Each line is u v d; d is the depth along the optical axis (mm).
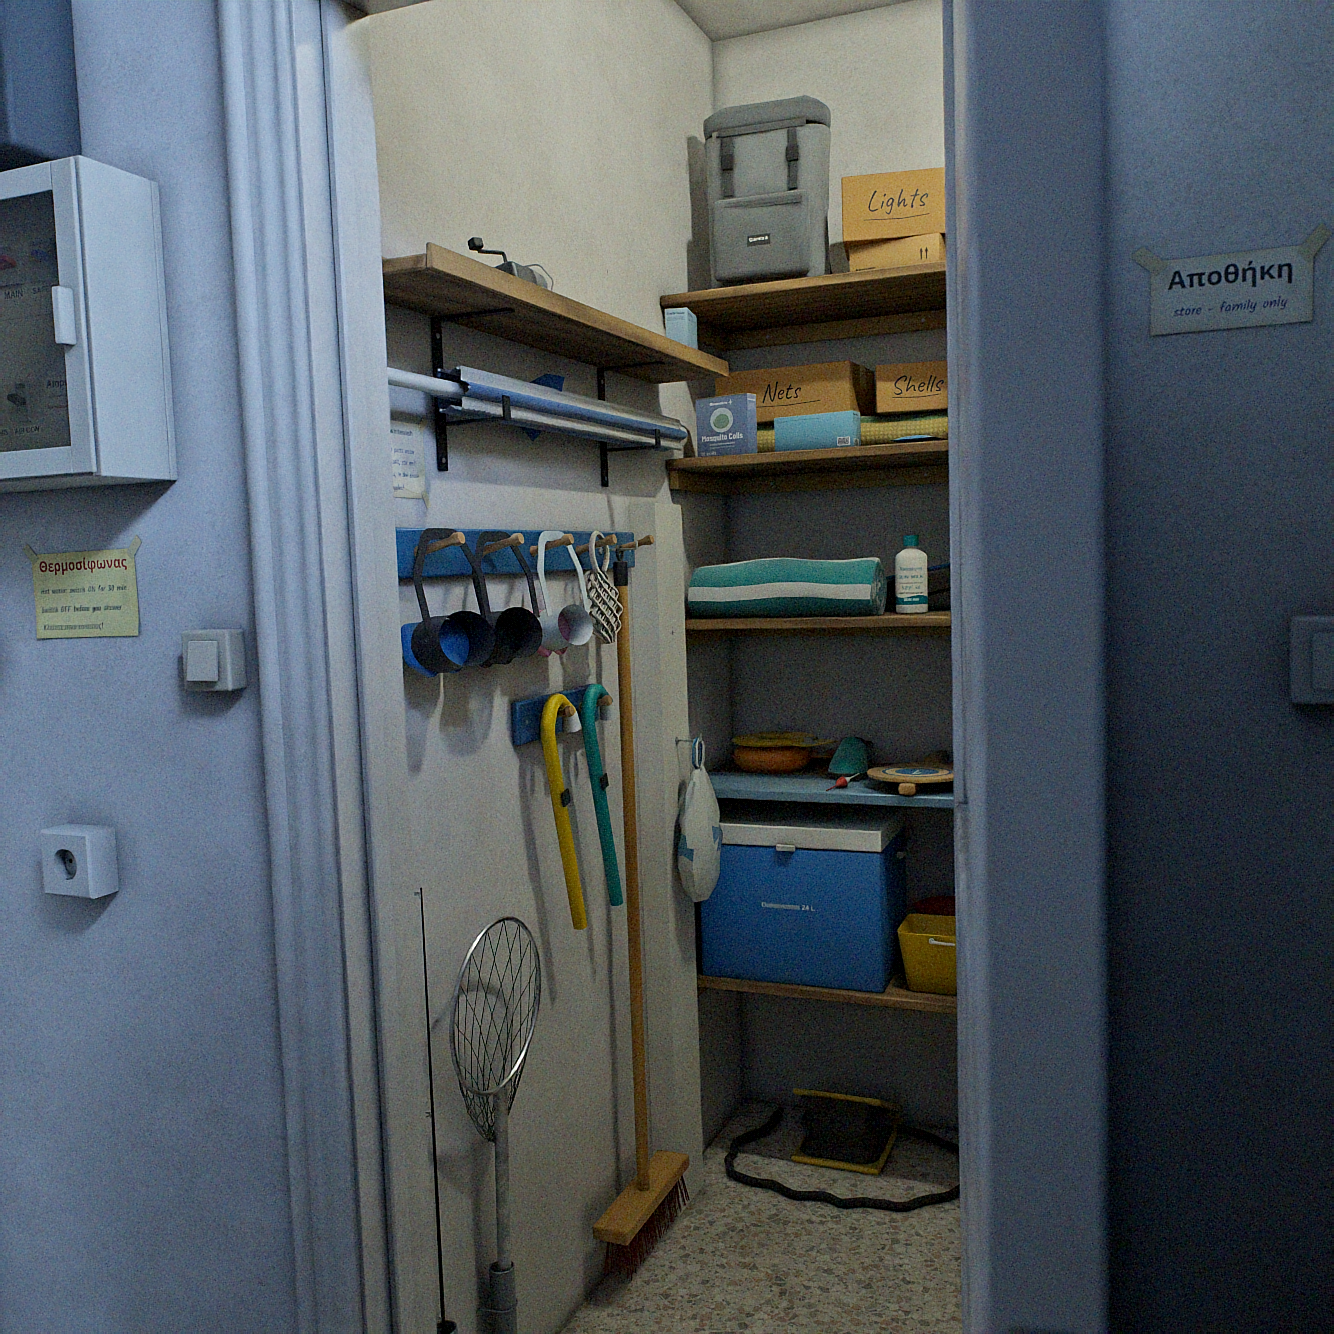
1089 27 368
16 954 1619
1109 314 1040
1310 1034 1030
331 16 1365
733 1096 3010
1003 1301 407
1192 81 1001
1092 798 387
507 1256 1904
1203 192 1005
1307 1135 1037
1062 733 387
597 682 2304
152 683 1487
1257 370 1001
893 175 2473
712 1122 2873
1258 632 1018
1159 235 1020
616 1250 2268
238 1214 1509
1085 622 383
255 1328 1515
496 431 1962
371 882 1442
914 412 2596
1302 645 980
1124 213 1029
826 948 2578
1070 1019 395
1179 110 1007
